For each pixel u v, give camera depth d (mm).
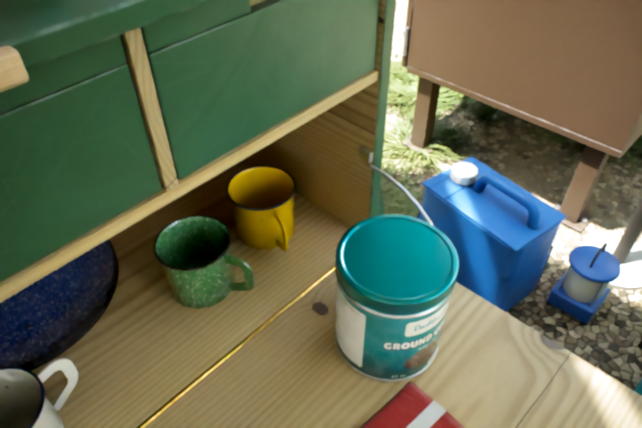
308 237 770
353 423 571
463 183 1209
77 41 306
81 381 608
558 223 1137
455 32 1398
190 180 460
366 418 575
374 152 665
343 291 547
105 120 375
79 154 373
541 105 1337
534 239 1102
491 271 1161
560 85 1277
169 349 638
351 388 600
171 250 692
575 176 1390
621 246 1328
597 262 1165
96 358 630
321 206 809
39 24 295
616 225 1474
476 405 585
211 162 475
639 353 1188
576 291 1204
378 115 629
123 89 374
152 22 335
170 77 398
